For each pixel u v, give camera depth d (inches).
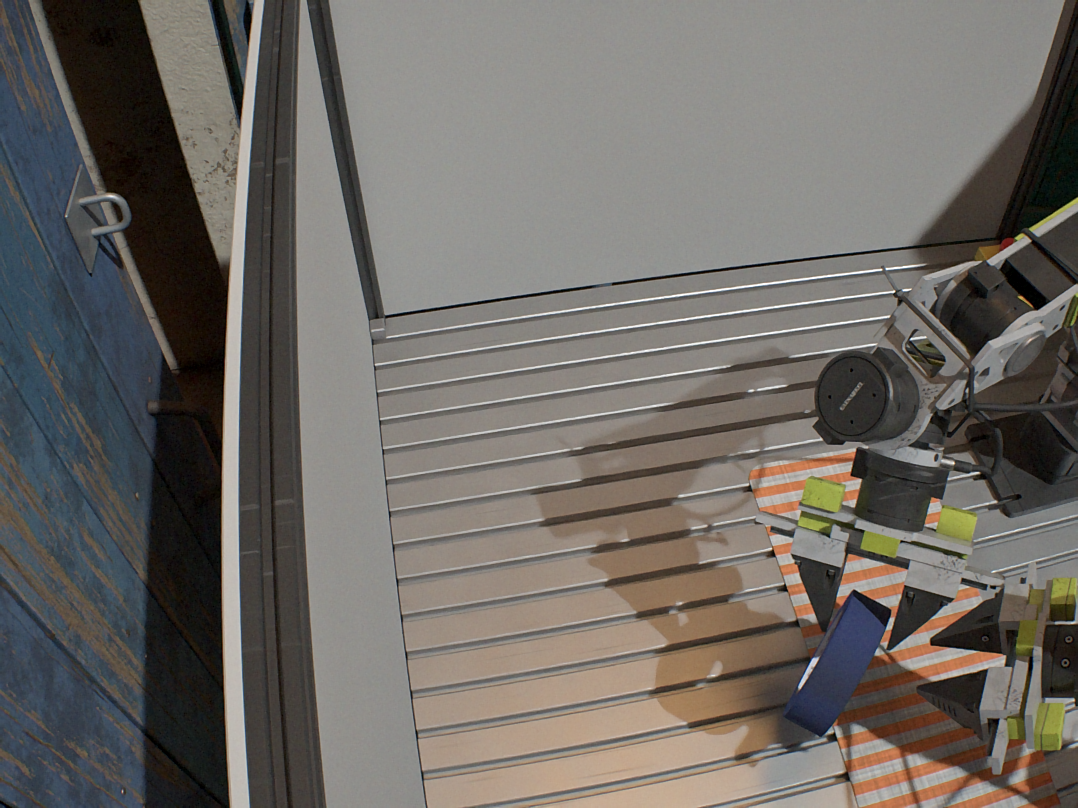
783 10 38.34
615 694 36.26
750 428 43.81
